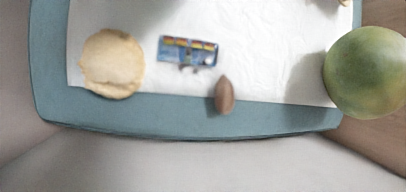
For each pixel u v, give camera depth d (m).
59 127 0.164
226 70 0.121
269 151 0.203
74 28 0.087
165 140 0.215
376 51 0.054
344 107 0.102
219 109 0.114
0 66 0.063
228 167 0.161
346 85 0.083
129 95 0.107
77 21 0.085
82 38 0.091
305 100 0.150
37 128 0.118
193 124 0.131
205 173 0.147
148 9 0.095
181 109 0.125
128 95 0.106
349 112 0.101
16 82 0.085
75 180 0.093
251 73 0.125
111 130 0.124
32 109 0.111
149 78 0.112
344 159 0.155
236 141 0.236
